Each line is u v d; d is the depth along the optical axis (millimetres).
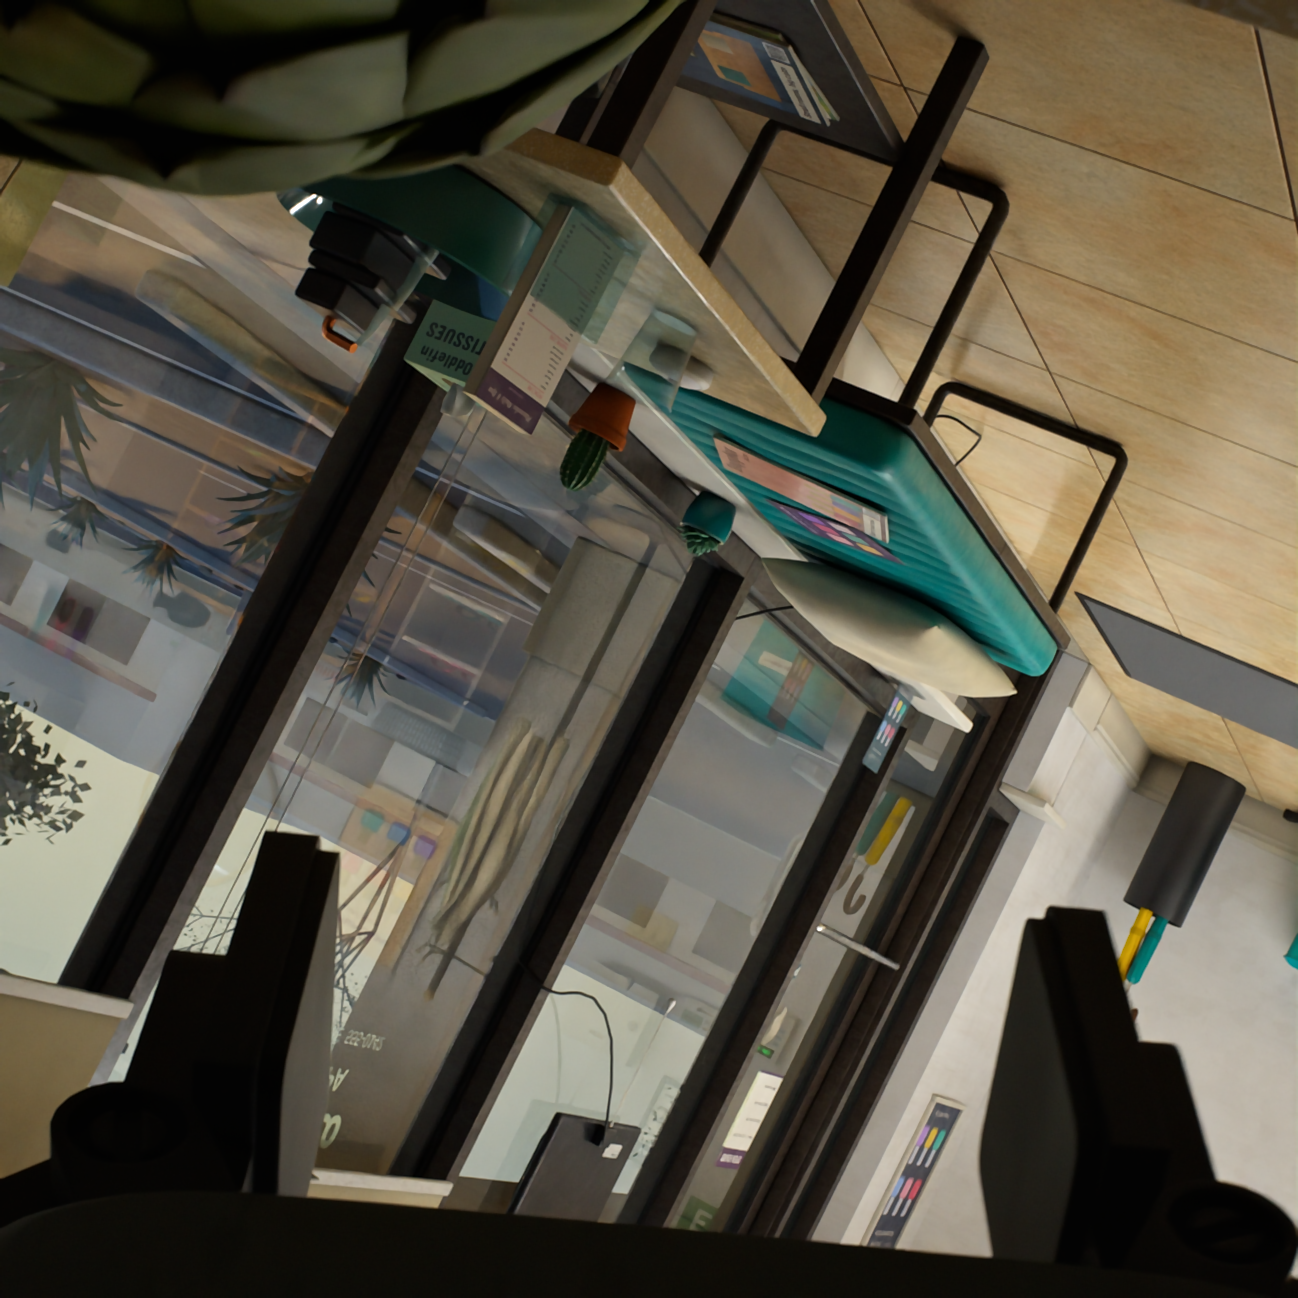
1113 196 3145
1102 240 3332
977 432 4764
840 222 3855
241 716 3380
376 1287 155
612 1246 161
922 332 4260
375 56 159
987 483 5193
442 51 161
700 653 4620
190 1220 160
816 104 2766
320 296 2470
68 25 147
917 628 4016
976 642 4267
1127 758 7620
